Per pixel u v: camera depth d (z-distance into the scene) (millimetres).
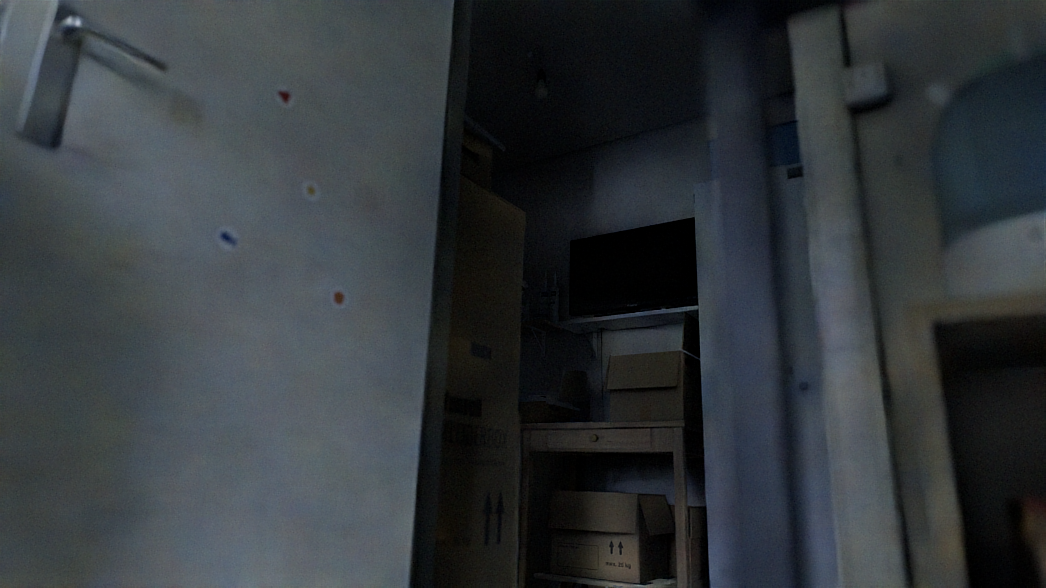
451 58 1674
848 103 1023
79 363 848
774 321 377
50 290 832
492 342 1788
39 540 788
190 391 962
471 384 1686
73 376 841
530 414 2977
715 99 435
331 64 1274
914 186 964
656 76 3166
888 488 873
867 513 882
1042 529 568
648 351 3304
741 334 386
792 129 2805
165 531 908
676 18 2773
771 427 363
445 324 1533
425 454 1403
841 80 1048
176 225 978
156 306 938
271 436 1061
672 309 3061
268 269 1098
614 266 3393
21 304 805
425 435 1410
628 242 3384
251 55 1127
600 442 2761
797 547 347
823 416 2328
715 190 418
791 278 2545
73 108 883
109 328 883
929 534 849
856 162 1003
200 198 1015
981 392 842
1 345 783
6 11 842
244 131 1095
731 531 361
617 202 3631
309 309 1155
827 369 965
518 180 4068
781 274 404
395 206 1368
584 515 2723
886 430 891
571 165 3872
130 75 952
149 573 884
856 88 1017
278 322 1100
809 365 2408
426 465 1419
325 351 1172
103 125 912
